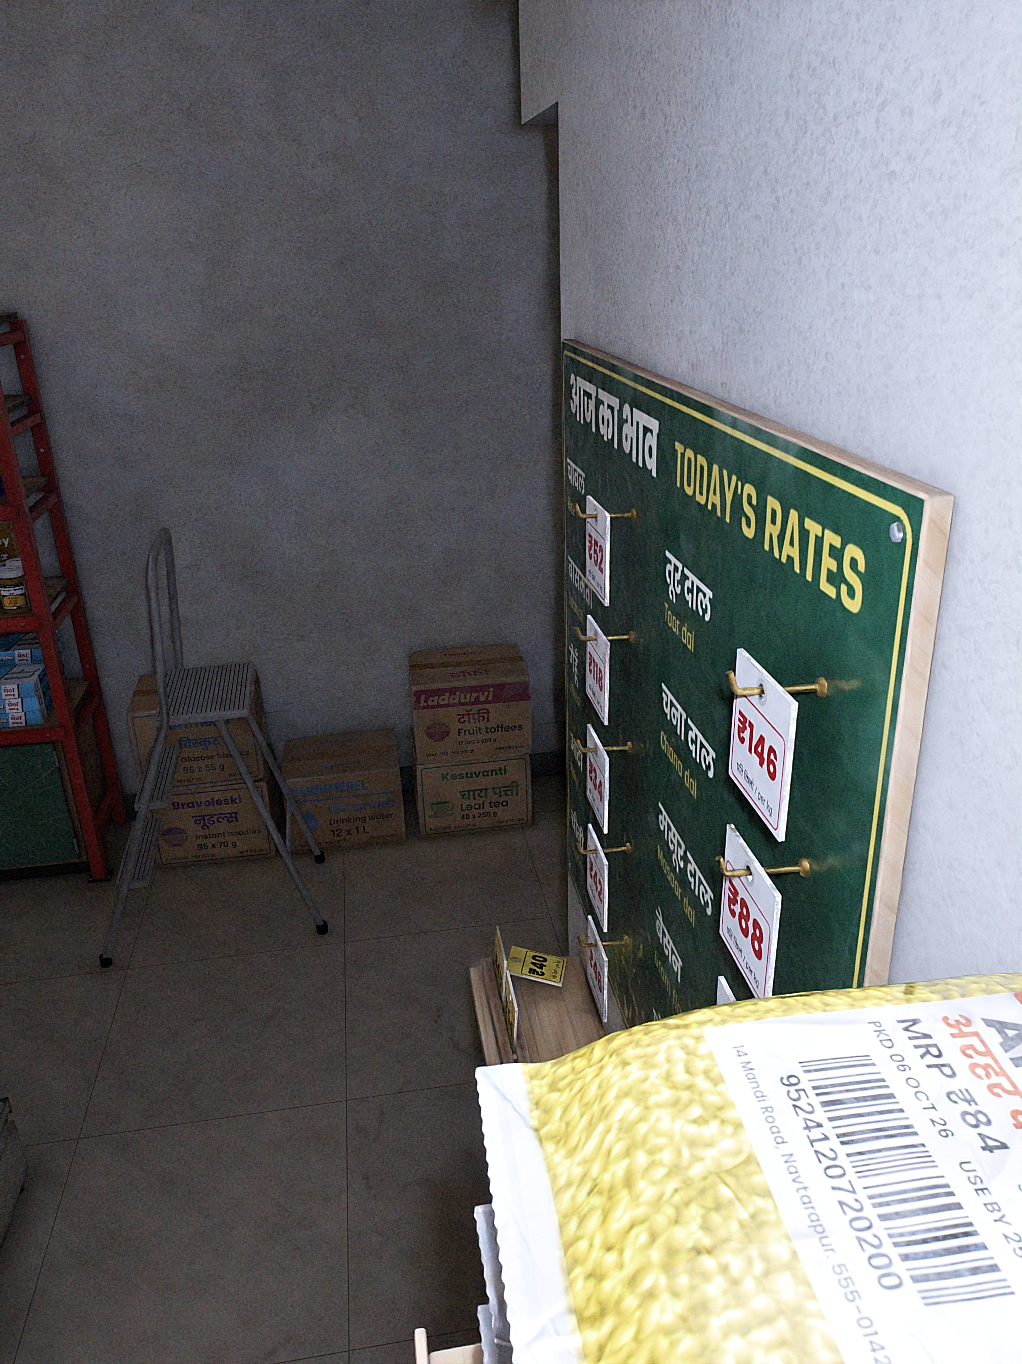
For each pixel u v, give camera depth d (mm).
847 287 489
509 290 3161
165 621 3386
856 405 491
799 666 550
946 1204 208
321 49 2843
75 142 2835
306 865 3333
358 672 3562
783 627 566
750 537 603
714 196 649
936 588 427
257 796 2810
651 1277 206
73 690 3312
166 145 2872
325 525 3349
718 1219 209
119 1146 2311
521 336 3219
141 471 3194
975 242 388
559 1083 268
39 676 3094
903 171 433
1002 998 264
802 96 518
